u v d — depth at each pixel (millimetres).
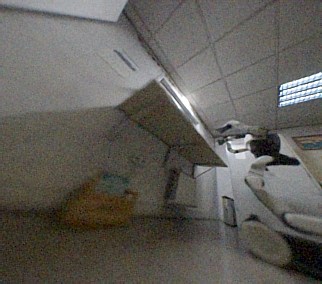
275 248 553
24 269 194
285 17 1061
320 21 1034
